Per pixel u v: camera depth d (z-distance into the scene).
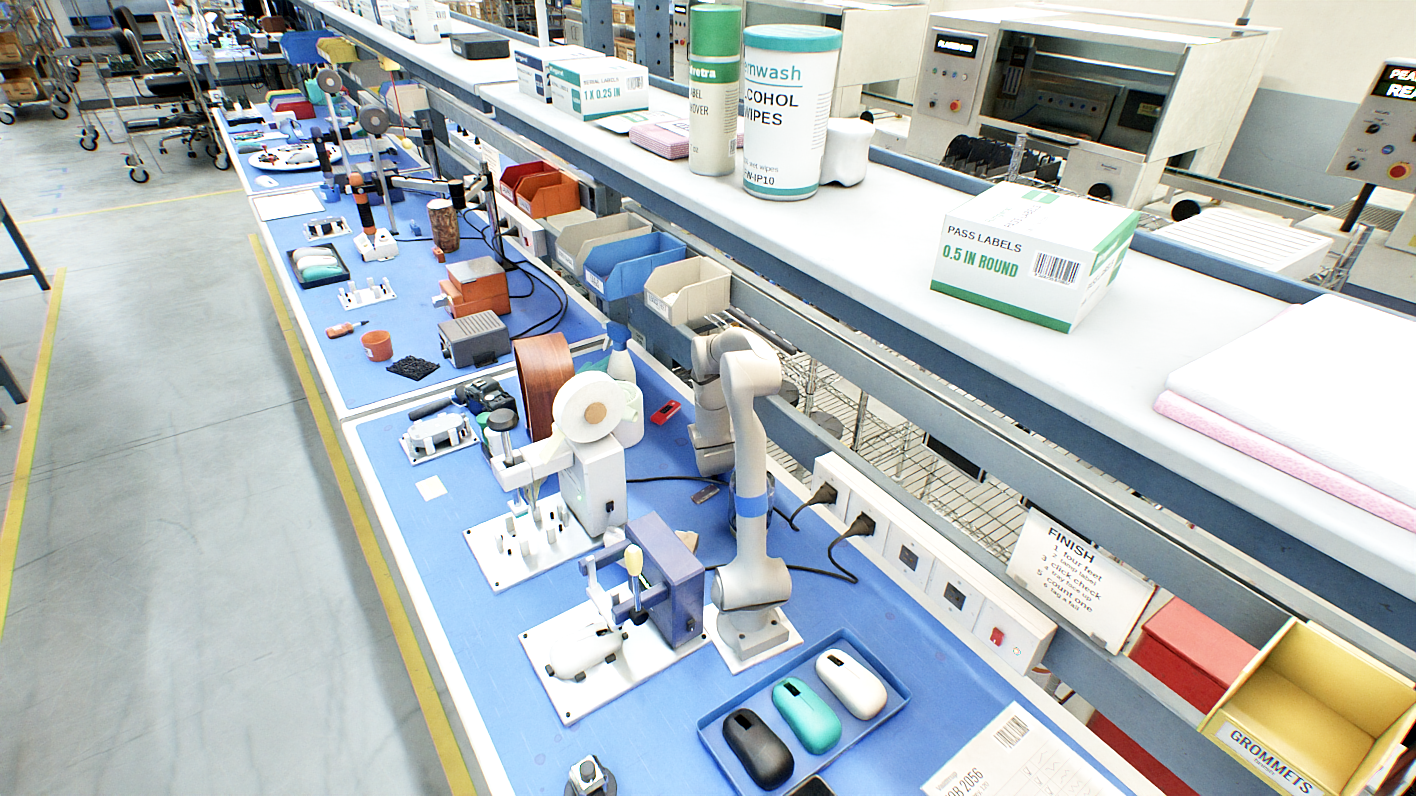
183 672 2.027
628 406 1.466
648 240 1.510
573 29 7.925
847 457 1.251
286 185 2.965
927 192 0.898
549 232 2.131
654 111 1.178
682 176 0.938
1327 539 0.413
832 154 0.885
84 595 2.248
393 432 1.566
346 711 1.935
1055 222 0.603
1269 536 0.458
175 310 3.854
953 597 1.058
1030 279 0.592
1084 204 0.643
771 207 0.842
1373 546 0.397
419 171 3.160
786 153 0.822
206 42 5.445
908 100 4.673
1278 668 0.717
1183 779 0.875
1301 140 3.250
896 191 0.899
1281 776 0.616
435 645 1.115
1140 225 1.539
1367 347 0.534
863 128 0.871
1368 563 0.400
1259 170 3.417
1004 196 0.659
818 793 0.903
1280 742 0.658
